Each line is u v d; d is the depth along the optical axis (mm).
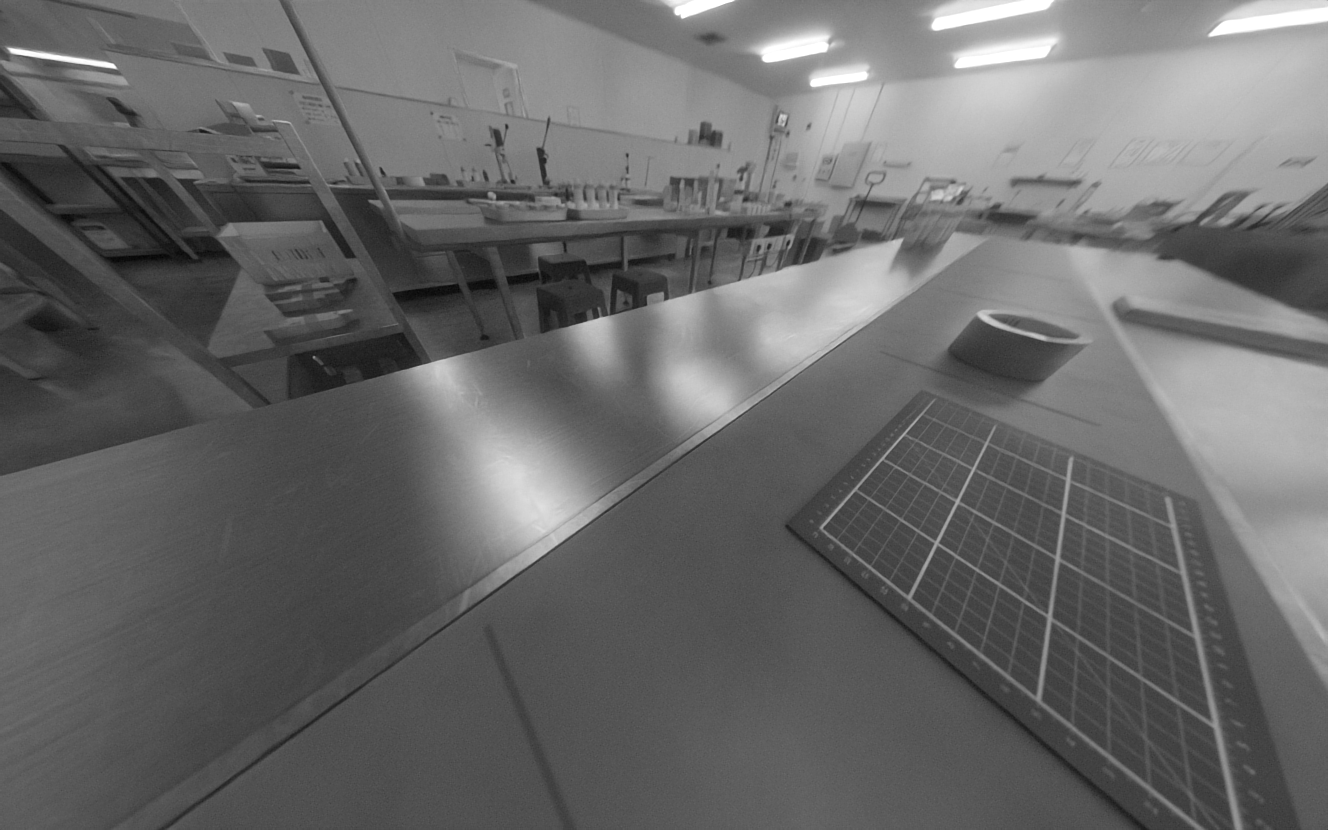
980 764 104
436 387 266
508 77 4442
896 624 137
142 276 2620
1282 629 143
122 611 127
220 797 91
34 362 1542
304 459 195
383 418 230
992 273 796
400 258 2277
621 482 194
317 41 3168
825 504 183
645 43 5107
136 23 2309
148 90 1662
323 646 121
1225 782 102
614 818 91
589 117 5204
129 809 89
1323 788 104
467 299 1816
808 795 97
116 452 192
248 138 601
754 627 133
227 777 94
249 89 1852
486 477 192
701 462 209
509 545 158
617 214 1343
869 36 4389
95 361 1577
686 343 363
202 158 1866
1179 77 4201
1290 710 120
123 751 98
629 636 128
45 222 512
